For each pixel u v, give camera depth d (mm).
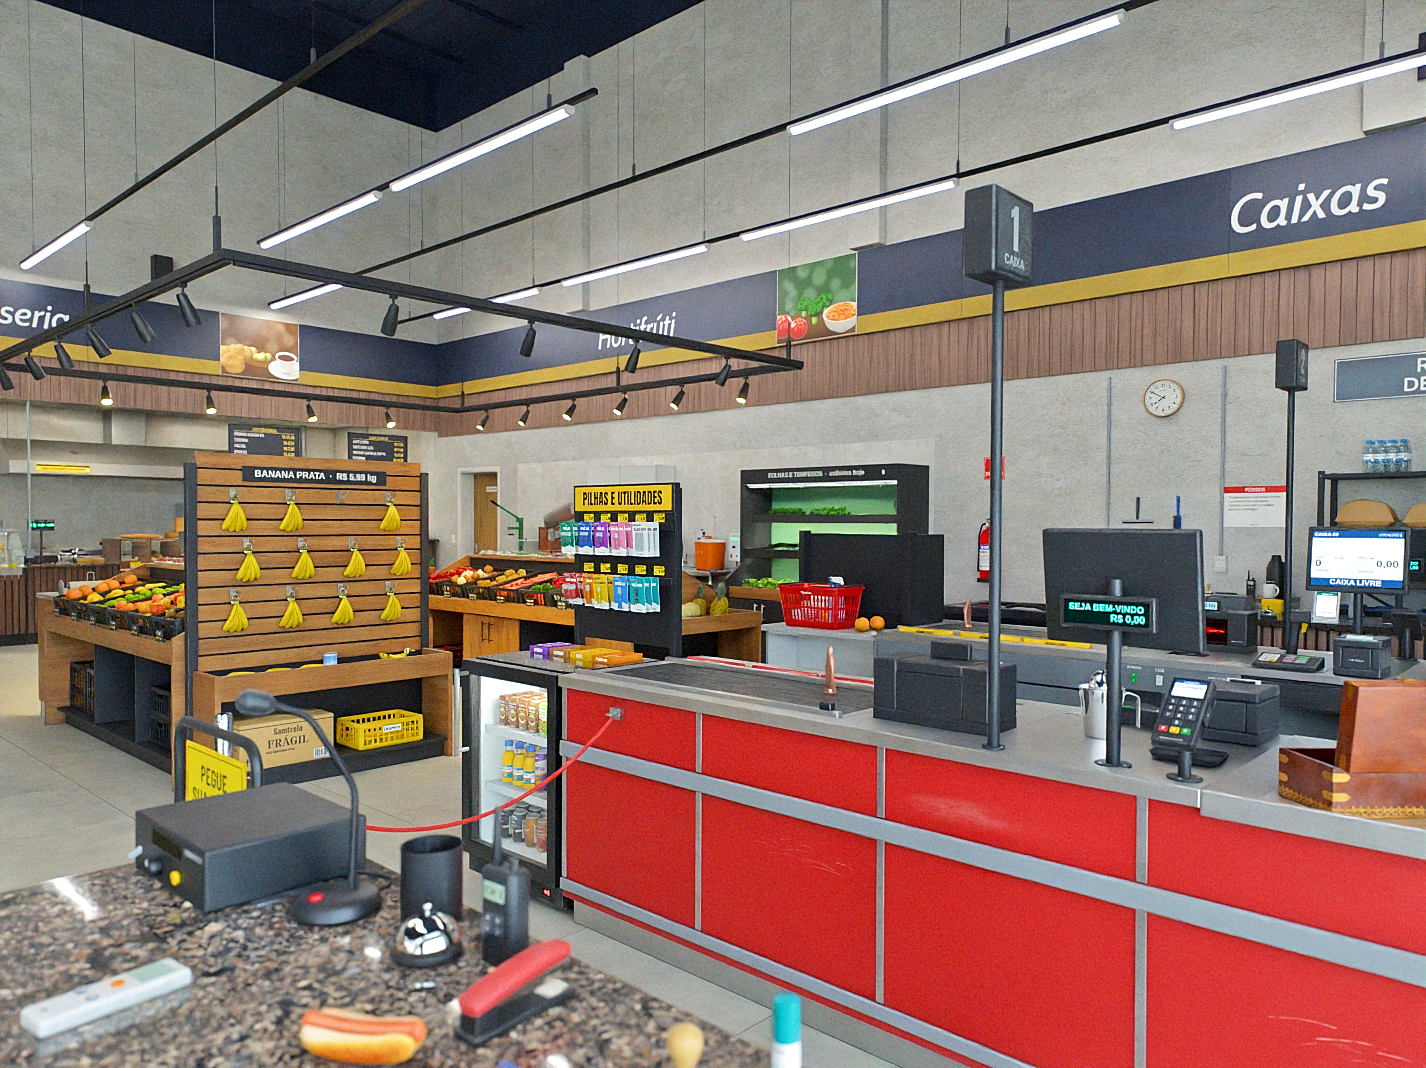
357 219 13981
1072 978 2244
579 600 4223
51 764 5790
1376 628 5101
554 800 3534
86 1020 1044
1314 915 1916
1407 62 6029
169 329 12201
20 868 4077
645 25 11719
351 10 12996
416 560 6147
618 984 1131
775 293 10352
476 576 8536
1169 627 2181
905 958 2544
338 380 13762
